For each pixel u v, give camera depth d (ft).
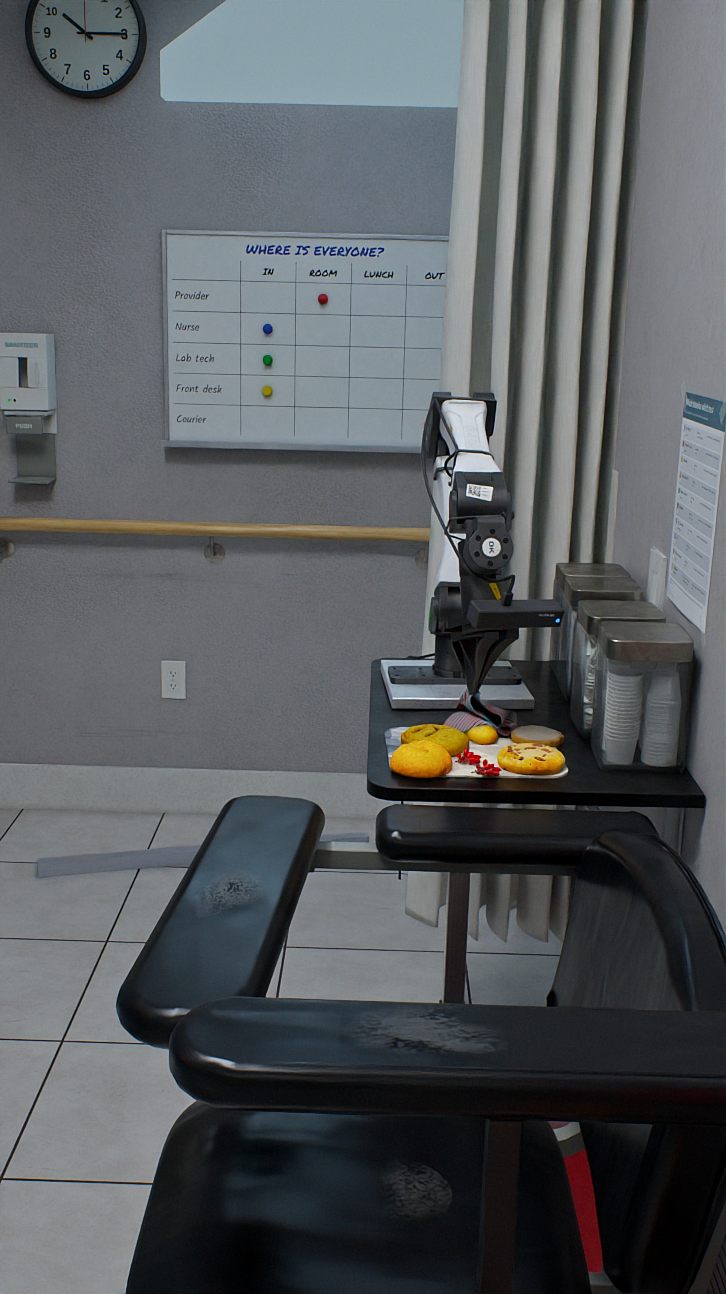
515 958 9.750
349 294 11.143
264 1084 2.852
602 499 7.432
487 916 8.184
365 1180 4.161
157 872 11.099
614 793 4.963
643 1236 3.320
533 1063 2.903
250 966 3.577
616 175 6.782
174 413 11.439
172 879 10.969
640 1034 3.031
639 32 6.770
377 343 11.246
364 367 11.302
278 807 4.729
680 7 5.797
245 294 11.161
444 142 10.844
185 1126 4.510
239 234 11.020
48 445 11.555
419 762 5.049
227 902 3.957
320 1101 2.855
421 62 10.474
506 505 5.466
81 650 12.068
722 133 5.004
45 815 12.294
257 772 12.302
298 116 10.814
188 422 11.457
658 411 6.024
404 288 11.121
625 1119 2.858
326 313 11.189
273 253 11.066
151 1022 3.322
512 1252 3.117
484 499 5.457
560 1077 2.863
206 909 3.905
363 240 11.025
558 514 7.312
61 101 10.820
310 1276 3.711
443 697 5.972
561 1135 4.674
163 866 11.217
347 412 11.406
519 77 6.673
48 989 9.141
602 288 6.977
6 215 11.067
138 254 11.129
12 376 11.099
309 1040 2.974
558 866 4.651
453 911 4.835
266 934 3.769
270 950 3.706
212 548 11.563
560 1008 3.147
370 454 11.538
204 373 11.343
